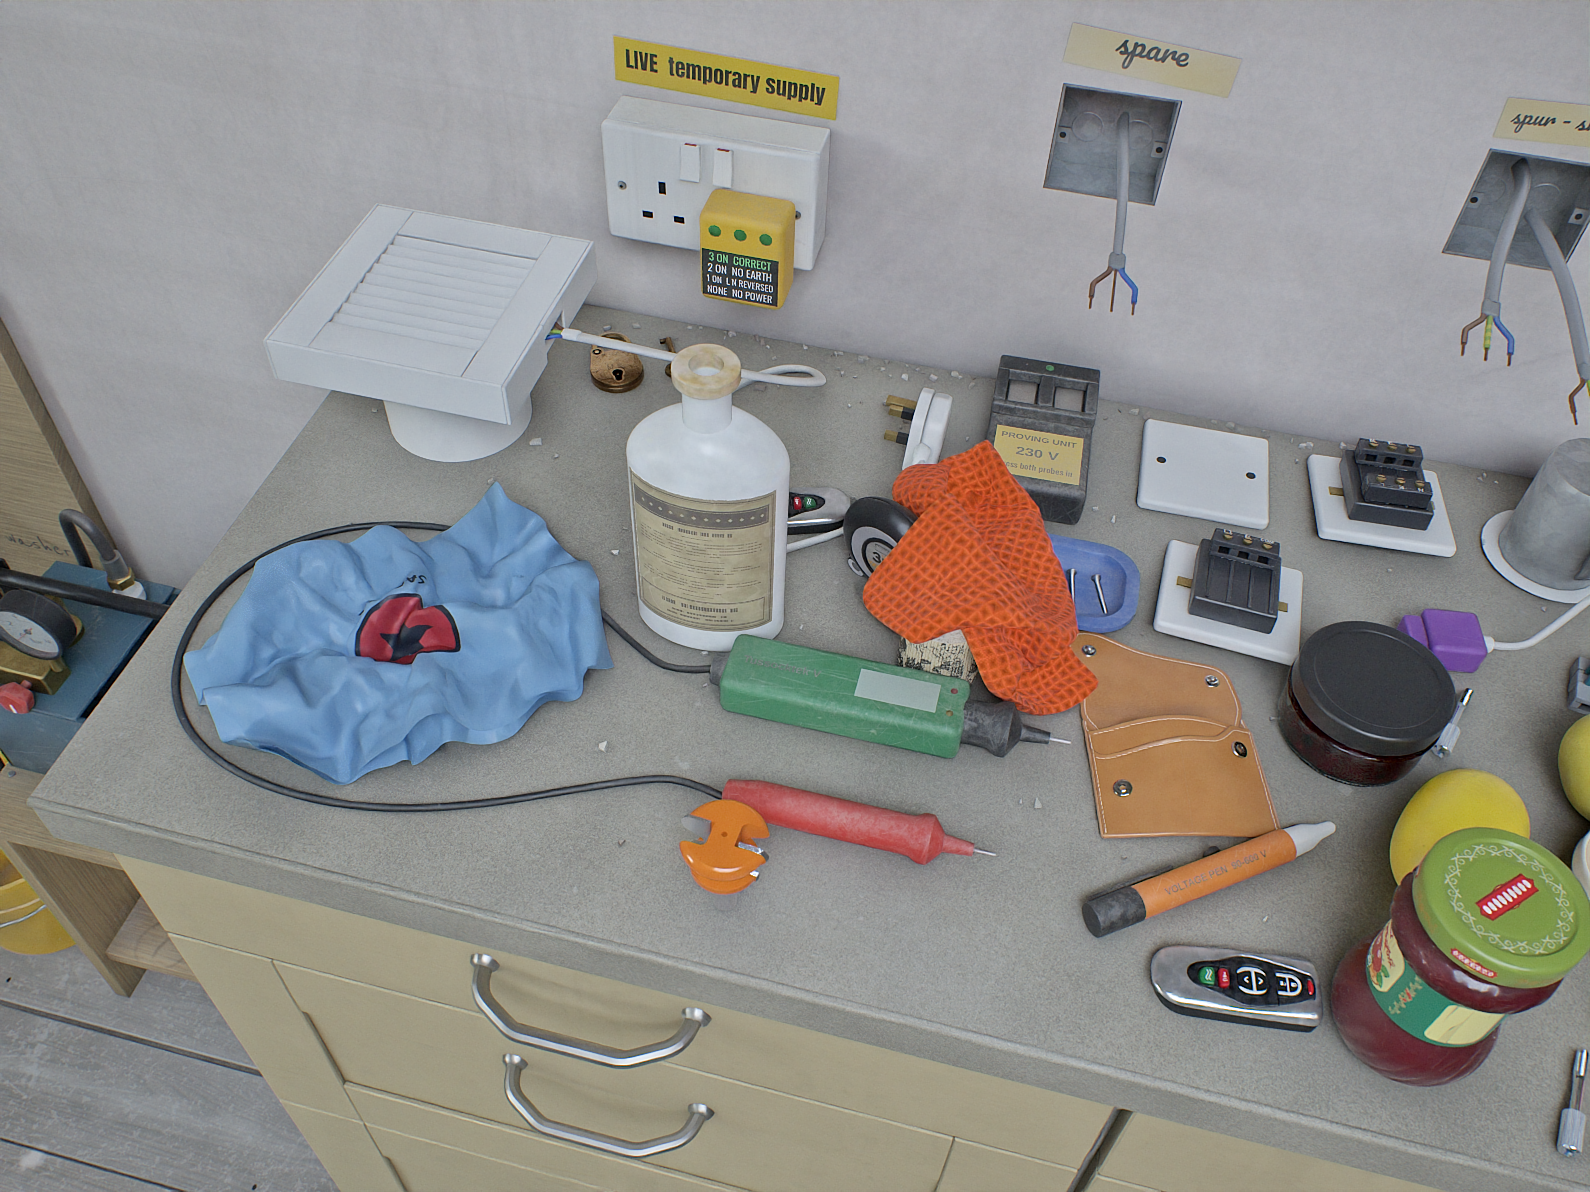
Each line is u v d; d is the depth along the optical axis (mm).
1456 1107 643
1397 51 759
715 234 867
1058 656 806
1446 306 866
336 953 830
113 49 972
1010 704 754
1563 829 748
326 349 819
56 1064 1543
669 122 876
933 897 707
